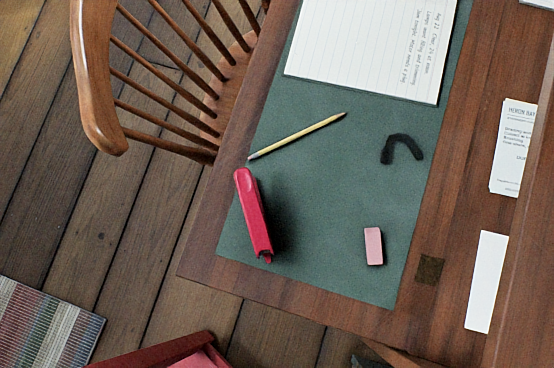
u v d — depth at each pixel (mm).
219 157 759
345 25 786
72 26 710
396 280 695
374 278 698
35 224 1540
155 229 1508
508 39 765
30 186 1570
